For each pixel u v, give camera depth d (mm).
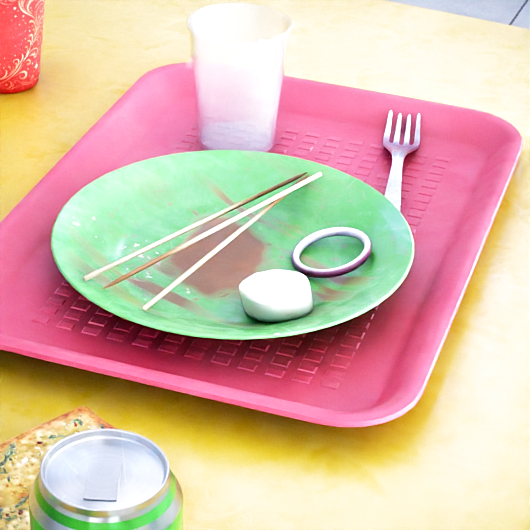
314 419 825
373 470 825
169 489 640
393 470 826
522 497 809
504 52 1308
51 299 944
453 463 832
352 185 1035
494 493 811
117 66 1253
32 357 902
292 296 904
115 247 985
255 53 1284
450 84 1247
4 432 841
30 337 910
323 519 790
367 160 1114
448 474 824
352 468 826
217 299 940
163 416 859
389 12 1373
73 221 984
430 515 795
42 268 975
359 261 961
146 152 1114
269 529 782
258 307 905
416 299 960
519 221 1060
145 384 884
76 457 650
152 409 865
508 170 1073
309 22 1345
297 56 1281
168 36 1308
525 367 911
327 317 900
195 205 1037
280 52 1287
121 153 1108
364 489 812
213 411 865
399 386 859
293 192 1043
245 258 982
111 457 651
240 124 1157
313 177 1034
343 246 997
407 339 920
